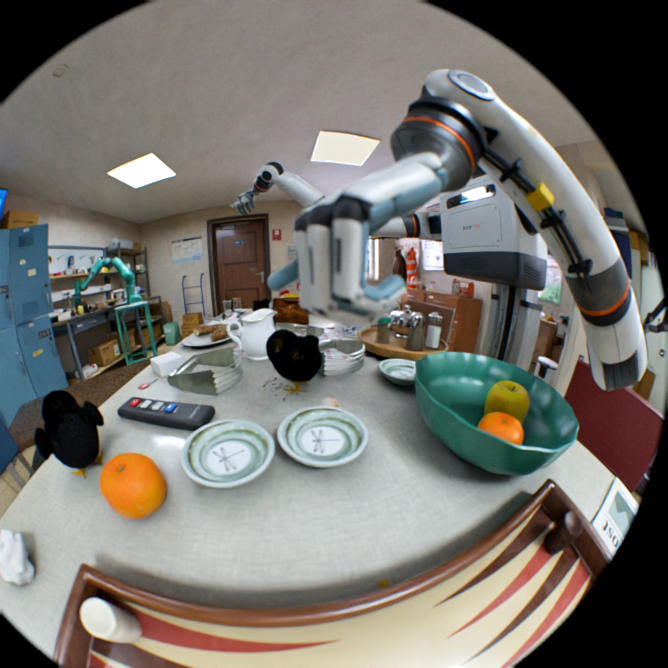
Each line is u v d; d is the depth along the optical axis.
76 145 0.521
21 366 0.834
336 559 0.106
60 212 1.183
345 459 0.175
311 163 1.801
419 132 0.060
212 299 3.623
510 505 0.094
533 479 0.102
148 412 0.256
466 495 0.127
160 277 3.416
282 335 0.317
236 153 1.506
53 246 1.230
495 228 0.263
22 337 0.844
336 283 0.094
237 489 0.171
